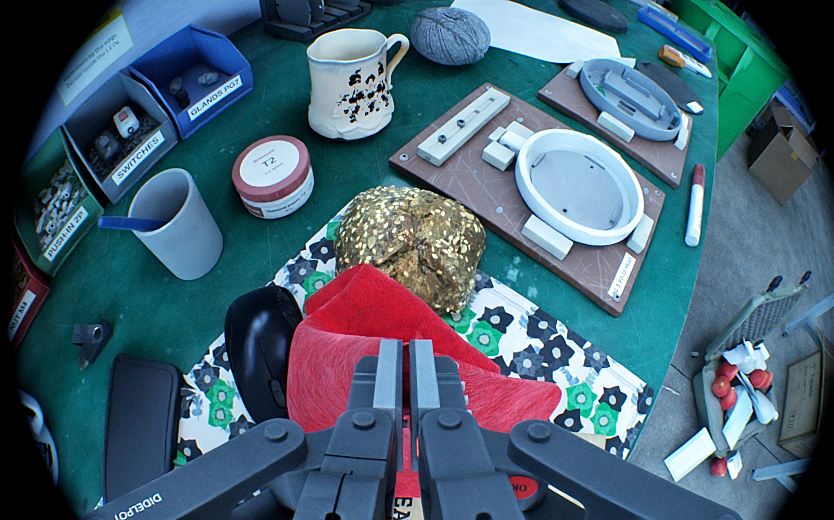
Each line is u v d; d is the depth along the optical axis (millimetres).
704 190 377
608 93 414
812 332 1020
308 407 188
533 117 373
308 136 350
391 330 244
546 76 432
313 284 283
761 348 1020
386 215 265
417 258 257
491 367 256
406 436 151
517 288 296
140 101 324
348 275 250
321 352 174
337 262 268
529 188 299
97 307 255
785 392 1060
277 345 225
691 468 903
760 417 895
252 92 381
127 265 276
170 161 330
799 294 834
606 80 430
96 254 277
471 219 288
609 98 409
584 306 294
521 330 281
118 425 206
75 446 196
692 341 1143
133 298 263
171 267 252
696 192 352
